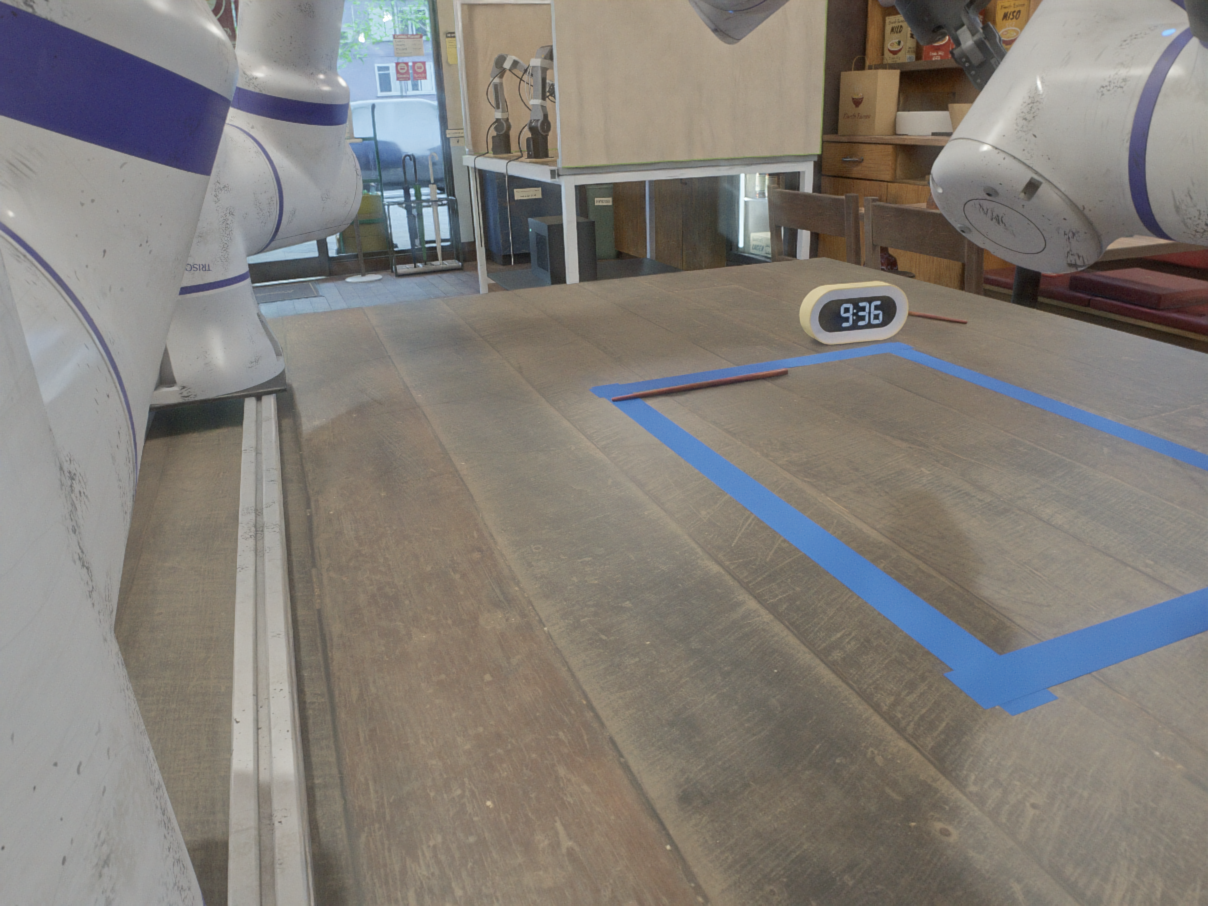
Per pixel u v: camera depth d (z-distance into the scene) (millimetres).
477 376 1057
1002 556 598
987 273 3079
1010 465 746
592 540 644
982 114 419
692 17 2872
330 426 904
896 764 413
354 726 454
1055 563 585
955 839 368
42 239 211
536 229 4247
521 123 4360
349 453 829
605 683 482
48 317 180
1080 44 393
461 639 528
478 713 461
